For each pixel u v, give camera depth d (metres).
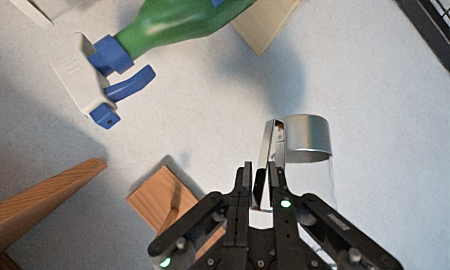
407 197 0.367
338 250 0.111
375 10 0.382
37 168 0.265
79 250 0.267
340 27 0.365
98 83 0.167
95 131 0.280
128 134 0.288
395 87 0.379
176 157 0.298
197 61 0.313
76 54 0.178
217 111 0.314
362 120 0.361
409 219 0.365
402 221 0.362
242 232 0.108
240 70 0.325
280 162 0.198
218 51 0.320
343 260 0.101
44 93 0.272
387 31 0.384
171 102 0.302
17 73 0.268
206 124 0.309
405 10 0.375
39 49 0.274
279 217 0.114
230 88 0.320
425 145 0.383
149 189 0.270
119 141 0.285
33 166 0.264
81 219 0.270
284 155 0.197
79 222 0.269
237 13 0.211
